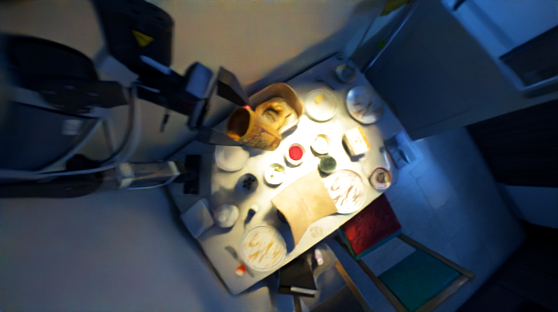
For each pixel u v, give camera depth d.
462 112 0.775
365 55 0.927
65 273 0.220
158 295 0.349
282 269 0.690
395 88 1.108
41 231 0.222
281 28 0.406
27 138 0.122
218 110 0.583
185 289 0.433
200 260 0.571
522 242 1.265
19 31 0.152
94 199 0.340
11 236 0.197
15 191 0.151
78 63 0.118
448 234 1.299
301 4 0.364
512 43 0.786
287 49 0.501
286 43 0.473
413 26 0.727
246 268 0.564
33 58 0.098
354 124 0.639
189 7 0.240
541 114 0.866
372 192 0.607
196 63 0.145
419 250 0.686
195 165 0.591
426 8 0.620
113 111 0.315
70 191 0.207
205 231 0.585
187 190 0.580
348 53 0.776
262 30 0.379
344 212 0.579
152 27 0.119
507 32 0.780
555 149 0.895
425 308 0.450
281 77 0.637
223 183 0.608
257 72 0.523
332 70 0.669
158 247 0.443
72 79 0.111
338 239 1.219
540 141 0.925
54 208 0.252
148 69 0.153
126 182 0.305
